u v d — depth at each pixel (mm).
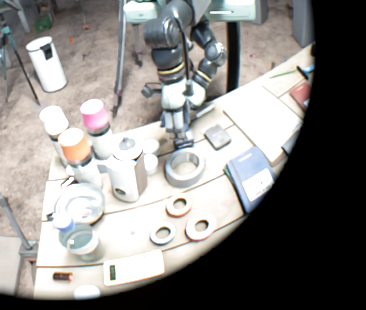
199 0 462
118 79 1891
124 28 1804
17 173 1677
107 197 527
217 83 1770
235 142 485
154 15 912
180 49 403
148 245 337
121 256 334
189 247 279
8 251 924
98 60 3146
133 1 1029
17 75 3590
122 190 463
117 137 743
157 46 413
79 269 328
